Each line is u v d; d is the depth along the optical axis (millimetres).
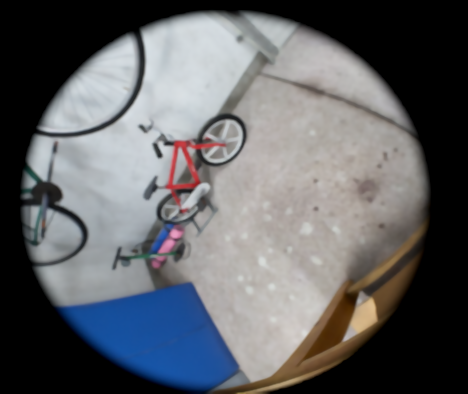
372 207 777
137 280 1734
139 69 686
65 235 1408
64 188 1156
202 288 1478
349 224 838
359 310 575
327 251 891
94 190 1302
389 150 743
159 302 1244
